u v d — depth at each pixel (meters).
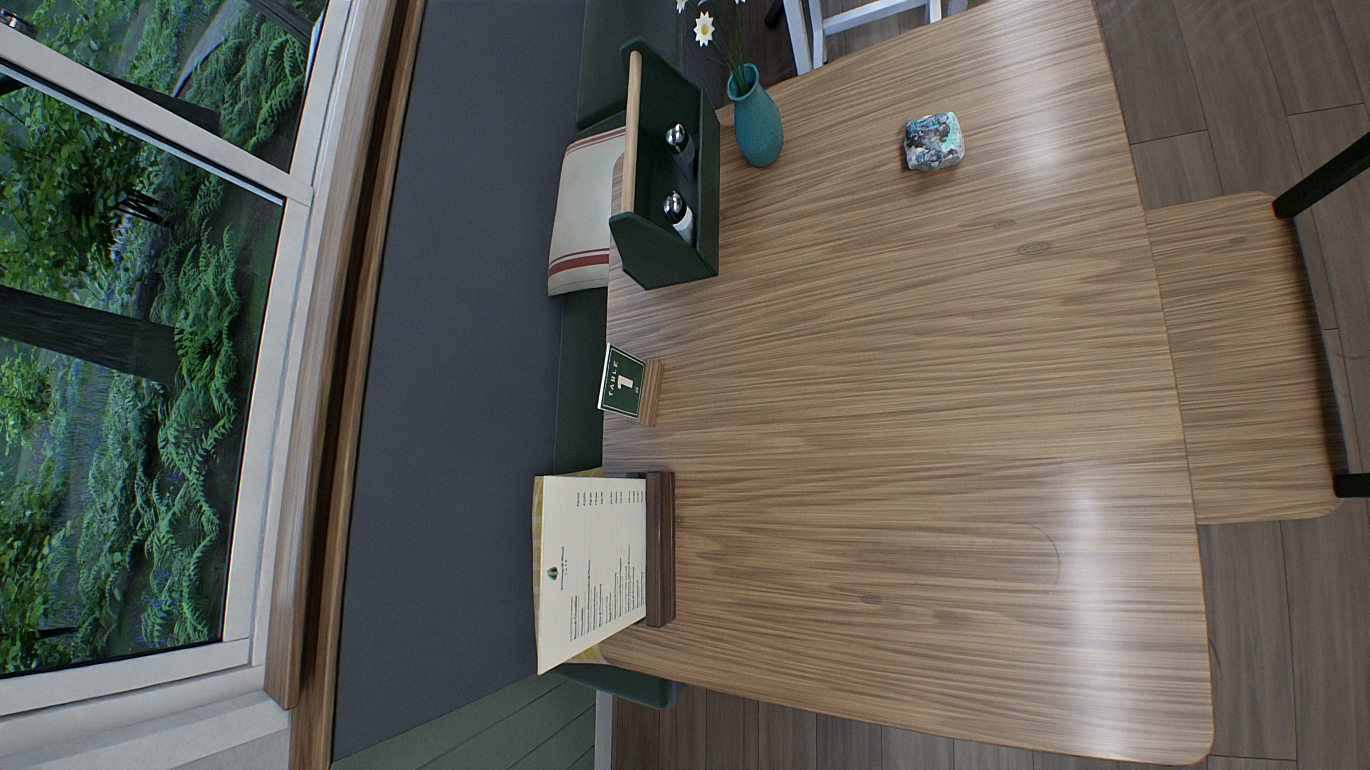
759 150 0.514
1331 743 0.625
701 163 0.524
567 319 1.095
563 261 1.002
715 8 1.433
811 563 0.462
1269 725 0.680
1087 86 0.394
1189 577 0.313
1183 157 0.873
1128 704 0.320
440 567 0.808
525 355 1.030
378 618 0.701
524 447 1.011
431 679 0.773
